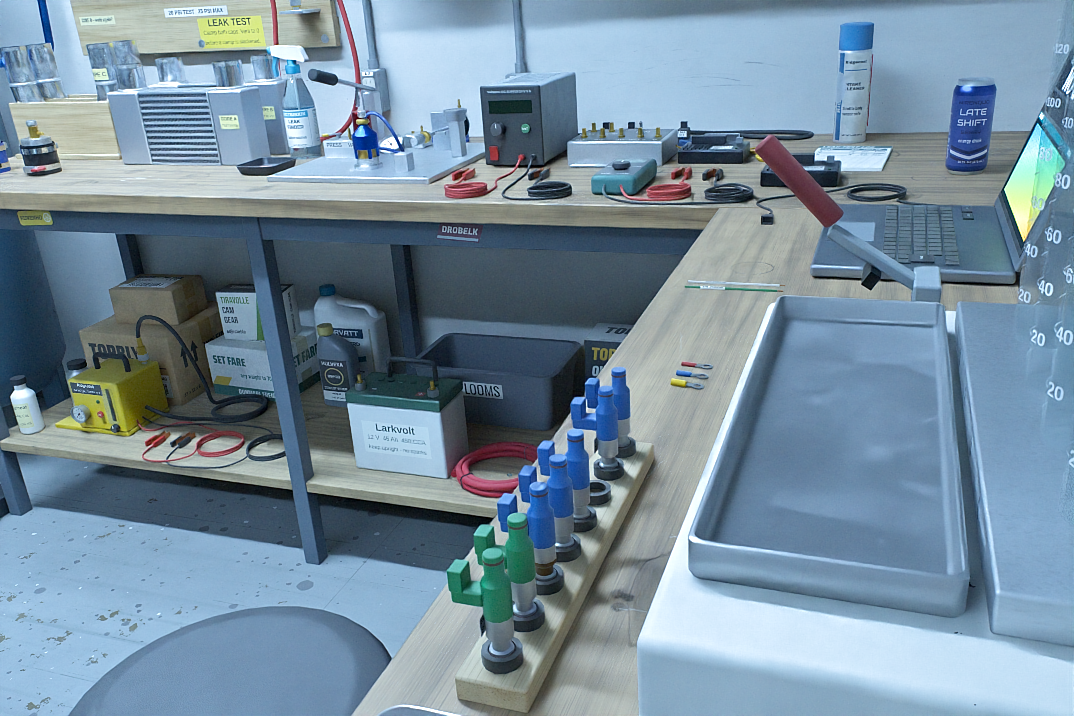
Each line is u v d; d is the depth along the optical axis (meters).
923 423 0.524
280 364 2.071
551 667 0.557
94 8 2.623
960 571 0.377
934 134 2.022
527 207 1.680
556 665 0.558
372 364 2.617
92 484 2.725
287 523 2.456
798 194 0.954
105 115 2.382
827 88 2.090
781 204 1.550
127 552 2.379
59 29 2.725
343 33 2.431
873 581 0.380
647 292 2.417
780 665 0.359
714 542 0.400
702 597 0.398
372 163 2.008
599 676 0.547
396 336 2.735
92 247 3.000
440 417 2.094
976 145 1.625
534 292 2.528
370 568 2.243
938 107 2.030
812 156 1.690
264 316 2.035
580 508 0.658
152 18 2.572
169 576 2.268
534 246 1.760
